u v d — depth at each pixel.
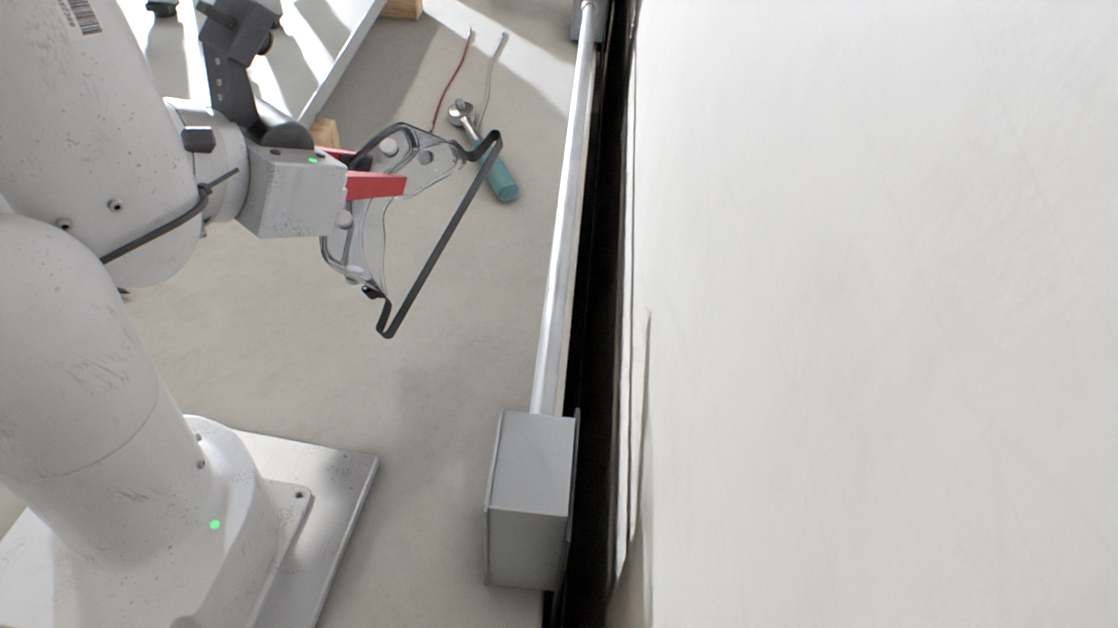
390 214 0.728
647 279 0.505
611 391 0.708
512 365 0.604
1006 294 0.094
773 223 0.206
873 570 0.122
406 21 1.027
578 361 1.723
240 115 0.423
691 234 0.343
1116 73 0.078
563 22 1.064
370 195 0.515
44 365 0.268
